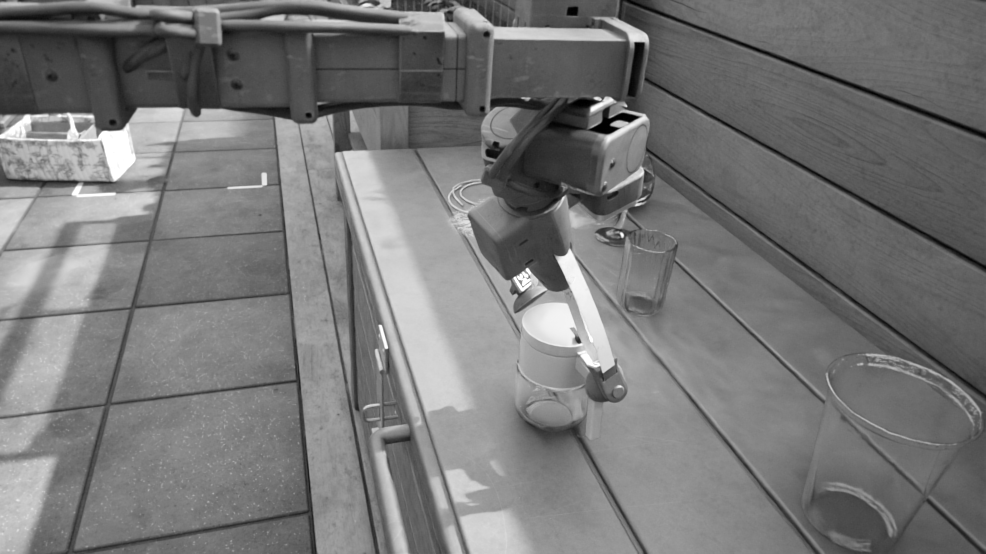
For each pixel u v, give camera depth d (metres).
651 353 0.874
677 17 1.440
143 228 2.431
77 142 2.649
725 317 0.947
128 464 1.493
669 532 0.626
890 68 0.957
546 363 0.671
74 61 0.313
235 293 2.102
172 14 0.299
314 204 2.688
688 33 1.407
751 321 0.942
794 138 1.146
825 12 1.059
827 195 1.088
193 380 1.744
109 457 1.507
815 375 0.844
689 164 1.445
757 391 0.810
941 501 0.677
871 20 0.980
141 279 2.151
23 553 1.290
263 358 1.838
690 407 0.778
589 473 0.682
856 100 1.017
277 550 1.328
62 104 0.320
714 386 0.813
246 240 2.398
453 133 1.525
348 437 1.601
